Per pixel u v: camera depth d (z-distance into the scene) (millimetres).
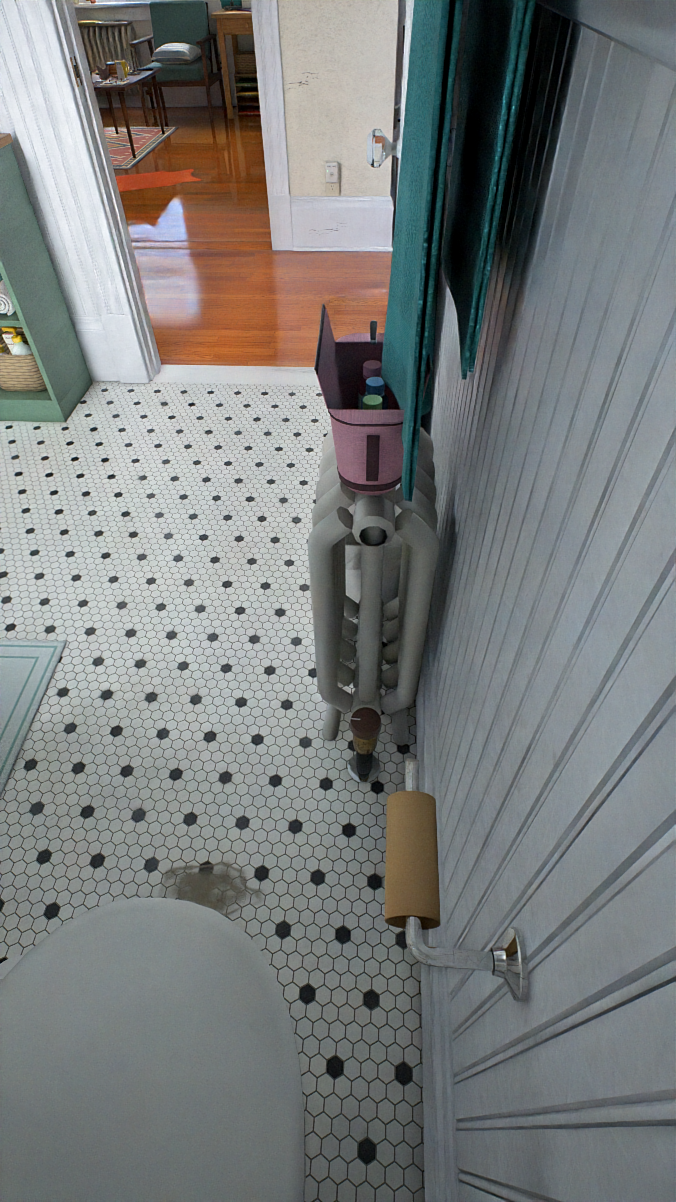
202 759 1275
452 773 831
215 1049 581
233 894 1094
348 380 933
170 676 1422
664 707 244
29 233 1916
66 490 1914
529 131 534
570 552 370
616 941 281
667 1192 226
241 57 5664
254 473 1954
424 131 558
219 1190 516
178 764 1269
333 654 1070
